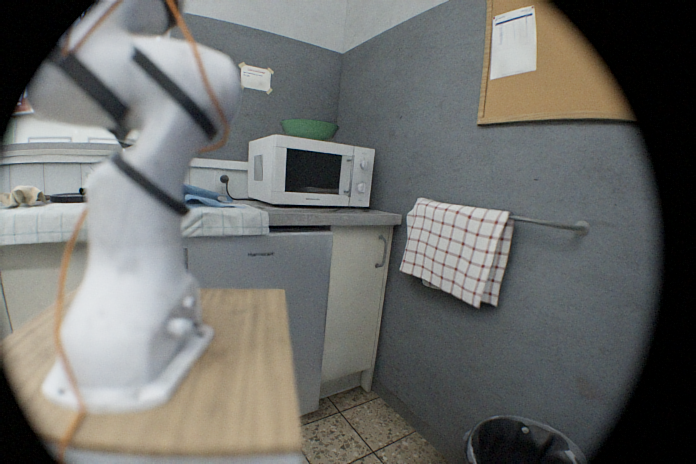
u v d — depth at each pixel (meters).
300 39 1.430
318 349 1.178
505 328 0.892
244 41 1.307
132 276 0.319
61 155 1.057
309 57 1.478
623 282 0.611
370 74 1.375
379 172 1.370
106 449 0.223
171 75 0.293
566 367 0.732
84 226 0.684
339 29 1.513
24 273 0.672
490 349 0.939
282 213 0.959
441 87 1.038
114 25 0.268
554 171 0.742
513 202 0.852
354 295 1.254
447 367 1.094
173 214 0.351
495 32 0.819
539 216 0.788
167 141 0.311
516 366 0.861
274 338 0.426
